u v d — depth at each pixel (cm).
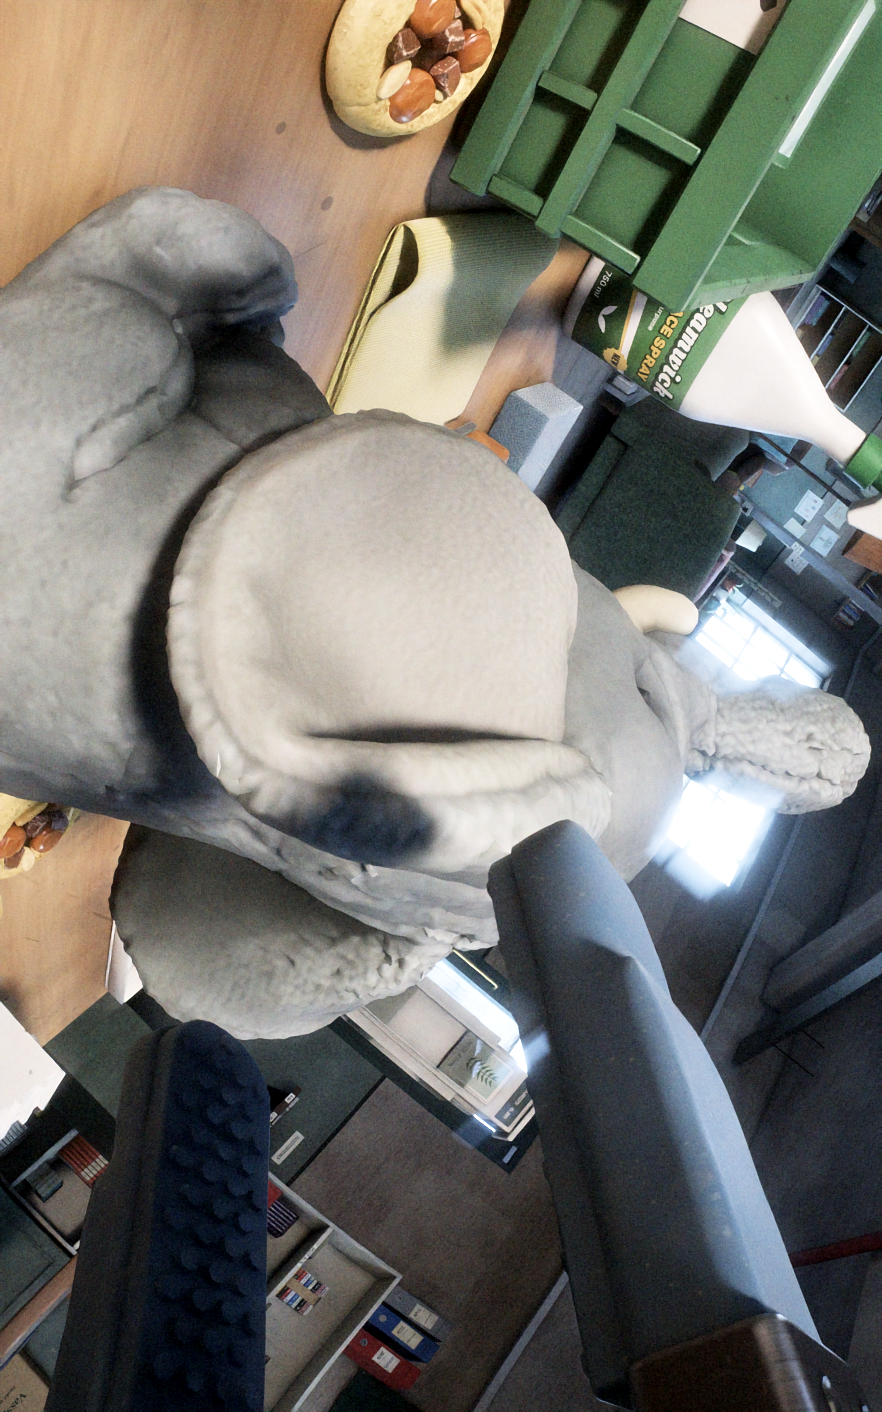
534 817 13.4
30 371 16.4
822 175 44.6
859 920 473.8
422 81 23.8
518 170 29.2
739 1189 5.2
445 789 12.9
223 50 19.0
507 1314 340.7
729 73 23.2
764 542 902.7
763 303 47.0
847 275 686.9
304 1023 22.4
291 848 18.3
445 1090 194.2
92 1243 7.3
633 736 19.6
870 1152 334.2
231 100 20.7
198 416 19.4
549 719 17.3
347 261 31.8
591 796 15.2
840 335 750.1
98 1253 7.2
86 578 16.1
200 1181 8.3
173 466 17.7
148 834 24.2
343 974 21.4
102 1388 5.9
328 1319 313.0
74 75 16.2
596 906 7.7
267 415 19.7
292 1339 301.2
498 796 13.2
